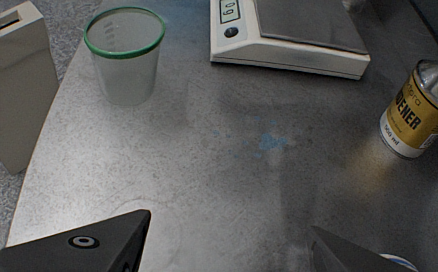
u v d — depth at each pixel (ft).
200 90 1.460
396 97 1.342
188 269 1.020
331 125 1.444
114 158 1.216
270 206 1.184
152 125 1.323
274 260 1.068
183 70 1.520
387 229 1.175
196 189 1.188
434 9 1.555
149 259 1.021
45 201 1.077
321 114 1.474
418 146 1.300
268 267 1.052
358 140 1.416
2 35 2.674
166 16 1.755
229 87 1.493
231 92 1.476
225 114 1.400
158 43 1.156
